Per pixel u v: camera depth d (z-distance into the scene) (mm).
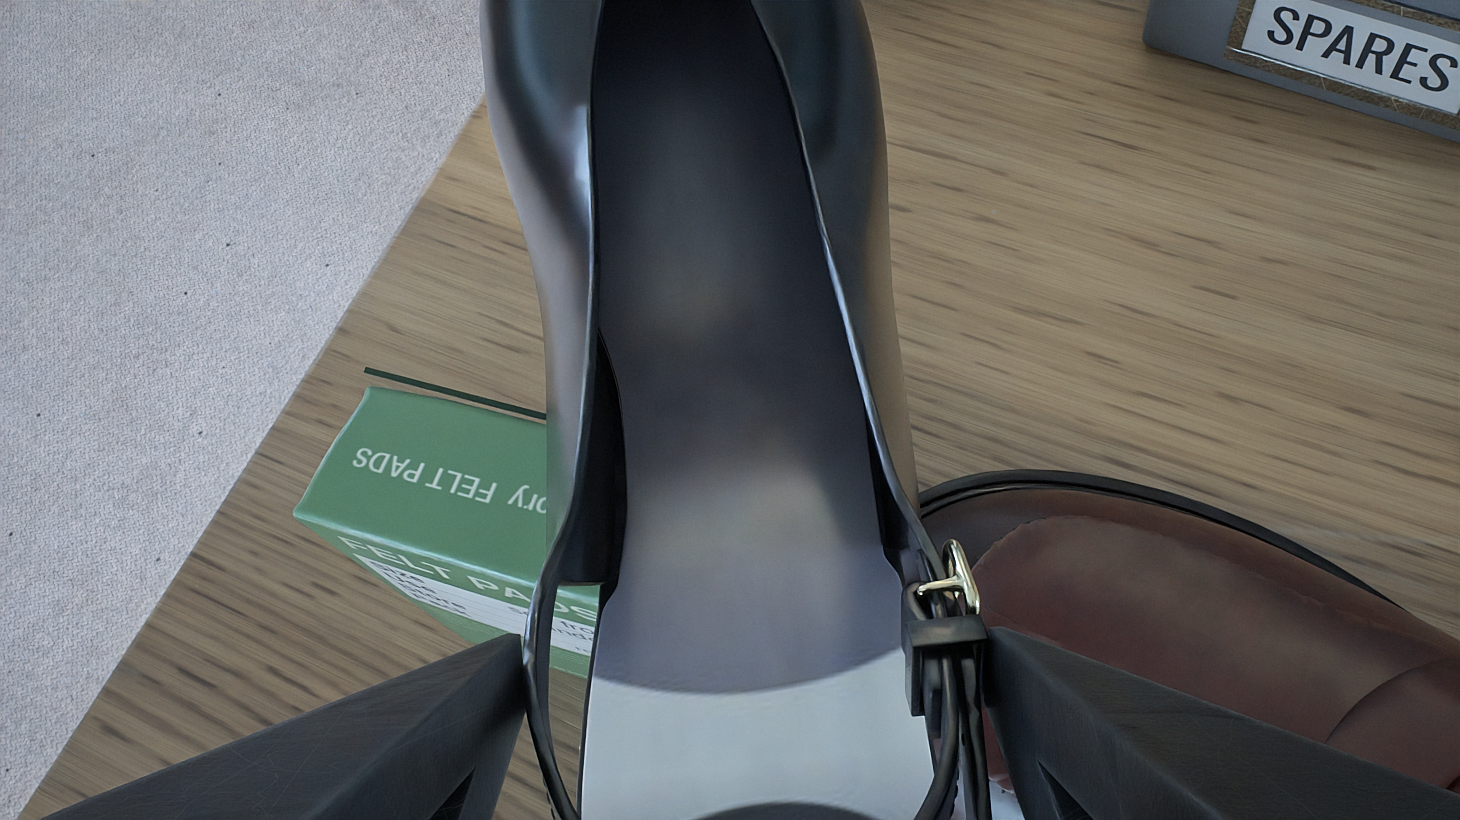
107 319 1339
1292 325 333
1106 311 343
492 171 394
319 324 1296
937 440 335
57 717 1166
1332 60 343
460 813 123
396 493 243
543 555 233
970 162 368
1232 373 330
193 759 101
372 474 245
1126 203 355
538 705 138
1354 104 353
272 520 357
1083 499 288
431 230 389
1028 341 343
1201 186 353
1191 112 363
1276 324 334
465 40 1419
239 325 1310
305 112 1413
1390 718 232
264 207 1368
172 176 1404
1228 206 350
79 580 1219
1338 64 343
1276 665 246
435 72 1407
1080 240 353
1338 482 315
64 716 1165
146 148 1426
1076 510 283
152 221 1383
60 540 1240
